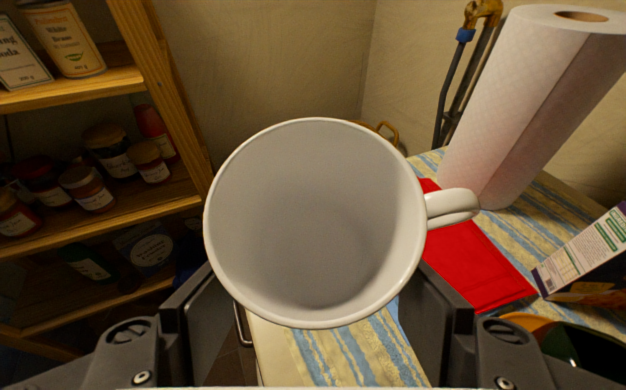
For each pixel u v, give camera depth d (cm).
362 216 16.4
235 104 87.5
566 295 28.0
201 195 68.9
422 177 43.9
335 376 24.6
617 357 21.3
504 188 35.3
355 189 14.8
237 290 8.5
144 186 74.1
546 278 29.3
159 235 85.2
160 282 90.1
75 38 43.7
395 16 77.8
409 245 9.6
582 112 27.2
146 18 41.1
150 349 5.8
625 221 21.9
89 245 102.8
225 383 94.9
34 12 39.5
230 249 10.9
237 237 12.1
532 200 40.0
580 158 47.3
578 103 26.2
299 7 75.5
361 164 12.5
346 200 16.6
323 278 16.7
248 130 96.1
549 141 29.6
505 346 5.8
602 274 24.4
